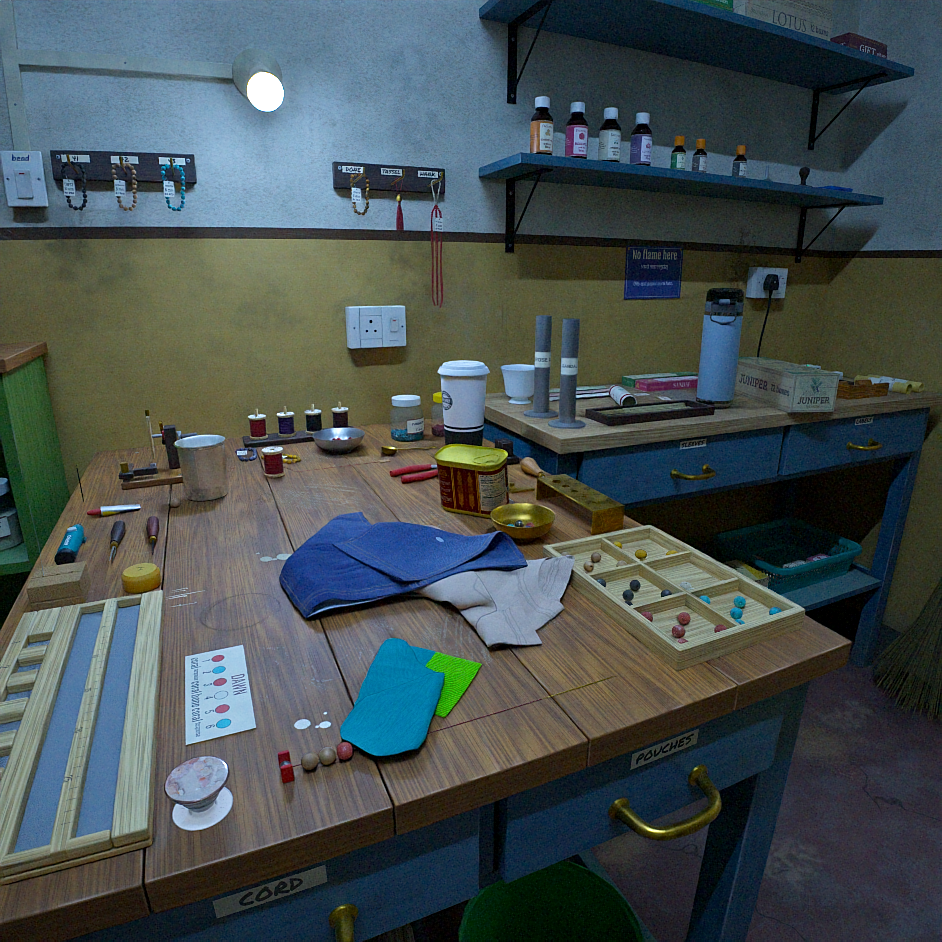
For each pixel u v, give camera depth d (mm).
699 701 489
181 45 1054
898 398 1490
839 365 1893
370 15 1166
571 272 1507
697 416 1264
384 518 859
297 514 871
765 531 1915
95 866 337
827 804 1330
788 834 1258
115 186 1019
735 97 1562
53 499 1059
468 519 857
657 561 692
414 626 594
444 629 589
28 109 988
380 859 404
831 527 1988
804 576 1741
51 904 313
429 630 587
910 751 1476
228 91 1106
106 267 1106
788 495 2000
